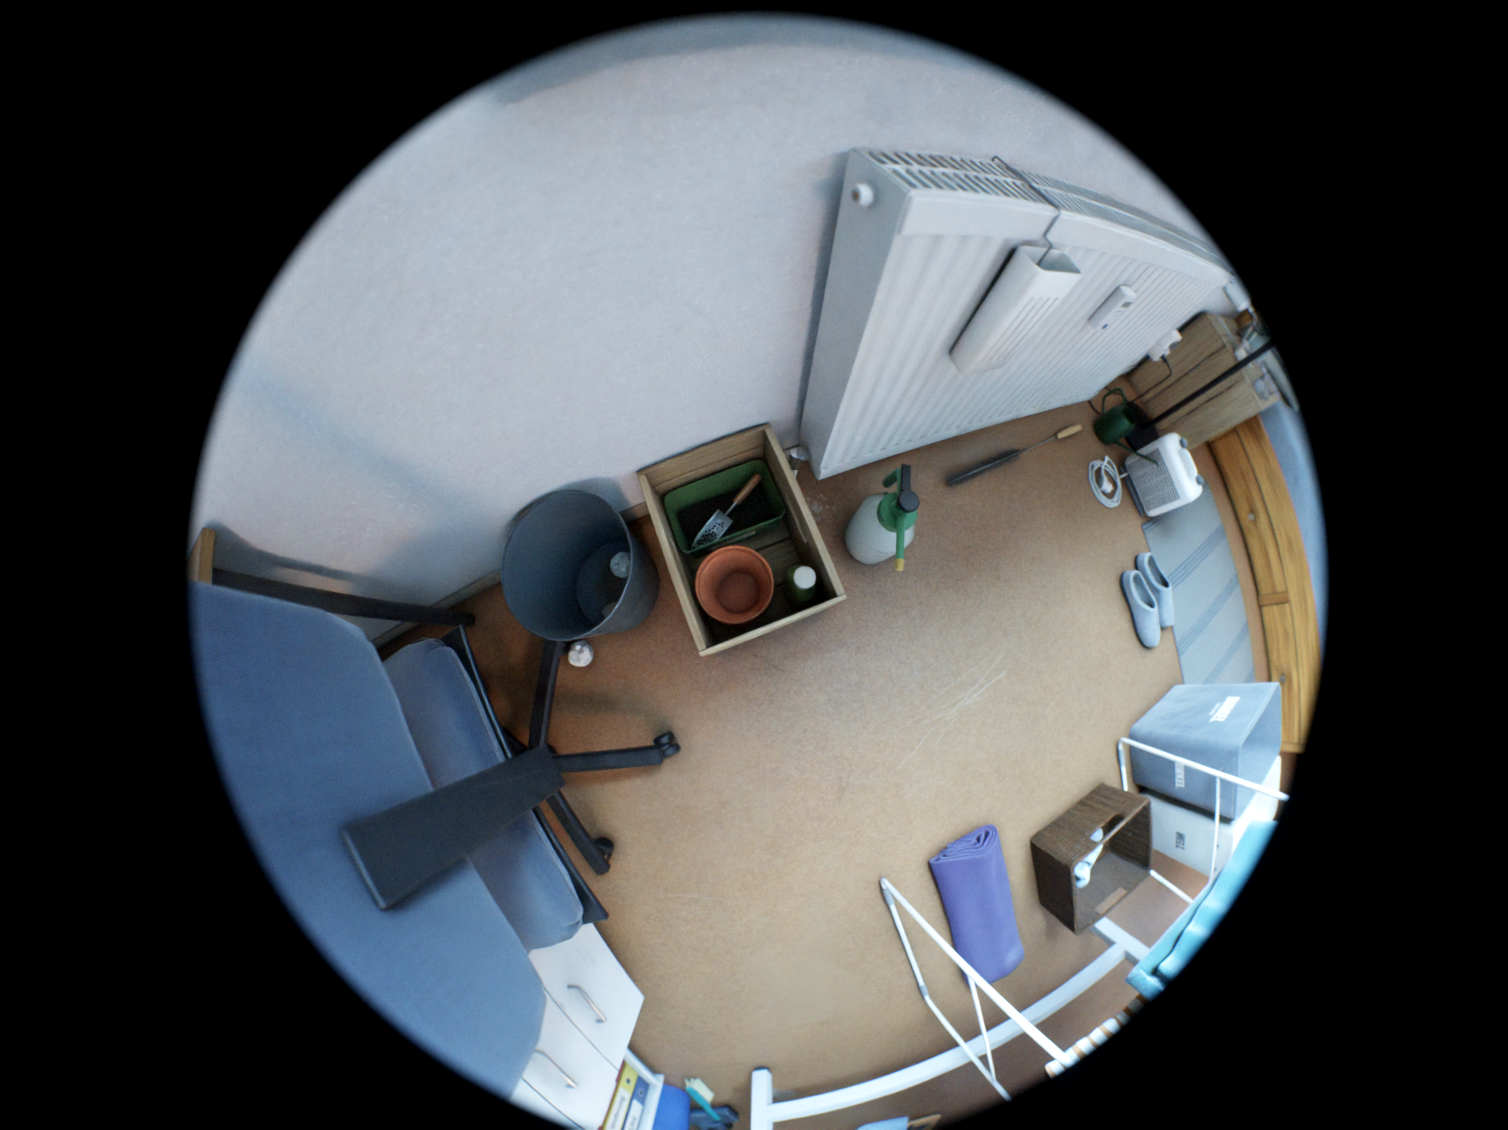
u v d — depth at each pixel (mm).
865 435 653
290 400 190
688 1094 628
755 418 706
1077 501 924
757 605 805
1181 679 837
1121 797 685
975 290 326
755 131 193
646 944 758
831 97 164
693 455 714
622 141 171
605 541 888
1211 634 849
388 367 255
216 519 190
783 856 802
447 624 781
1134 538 908
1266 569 794
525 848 352
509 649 876
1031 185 200
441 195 140
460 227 177
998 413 736
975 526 912
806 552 788
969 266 286
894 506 675
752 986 735
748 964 749
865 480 930
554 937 333
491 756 380
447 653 401
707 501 889
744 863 800
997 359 406
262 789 87
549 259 256
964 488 927
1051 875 679
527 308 297
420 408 330
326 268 122
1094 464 935
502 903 333
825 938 761
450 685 382
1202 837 479
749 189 256
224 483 175
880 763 833
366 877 124
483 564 785
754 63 125
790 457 748
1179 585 878
